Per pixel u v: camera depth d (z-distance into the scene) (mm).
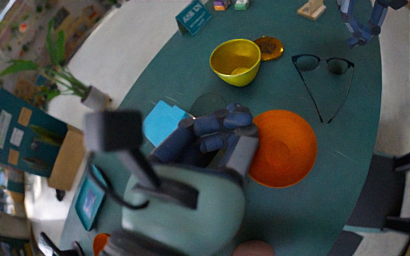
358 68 258
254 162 262
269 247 207
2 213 1751
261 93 327
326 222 195
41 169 1387
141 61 2174
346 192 199
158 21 2568
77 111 2524
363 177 193
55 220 1792
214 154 306
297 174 220
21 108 1084
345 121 241
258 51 287
